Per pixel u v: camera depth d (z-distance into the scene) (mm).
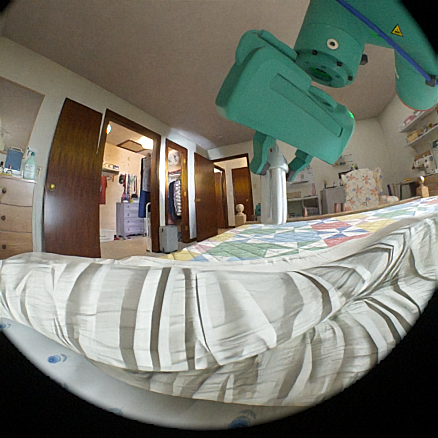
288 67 111
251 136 3903
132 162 4437
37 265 54
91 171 1592
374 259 55
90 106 1730
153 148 2875
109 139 3558
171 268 91
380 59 1140
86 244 1307
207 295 68
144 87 2055
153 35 1278
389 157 2299
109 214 3514
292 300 57
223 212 5456
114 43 1268
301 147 161
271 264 276
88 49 1238
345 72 109
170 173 4077
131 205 3737
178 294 68
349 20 78
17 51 755
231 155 4329
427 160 965
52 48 1031
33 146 1083
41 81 1107
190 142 3943
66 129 1378
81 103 1610
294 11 966
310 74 151
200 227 3409
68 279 57
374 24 58
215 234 3994
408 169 1676
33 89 1036
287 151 3620
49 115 1241
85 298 54
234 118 126
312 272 77
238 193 5478
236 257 380
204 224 3581
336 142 174
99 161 1802
